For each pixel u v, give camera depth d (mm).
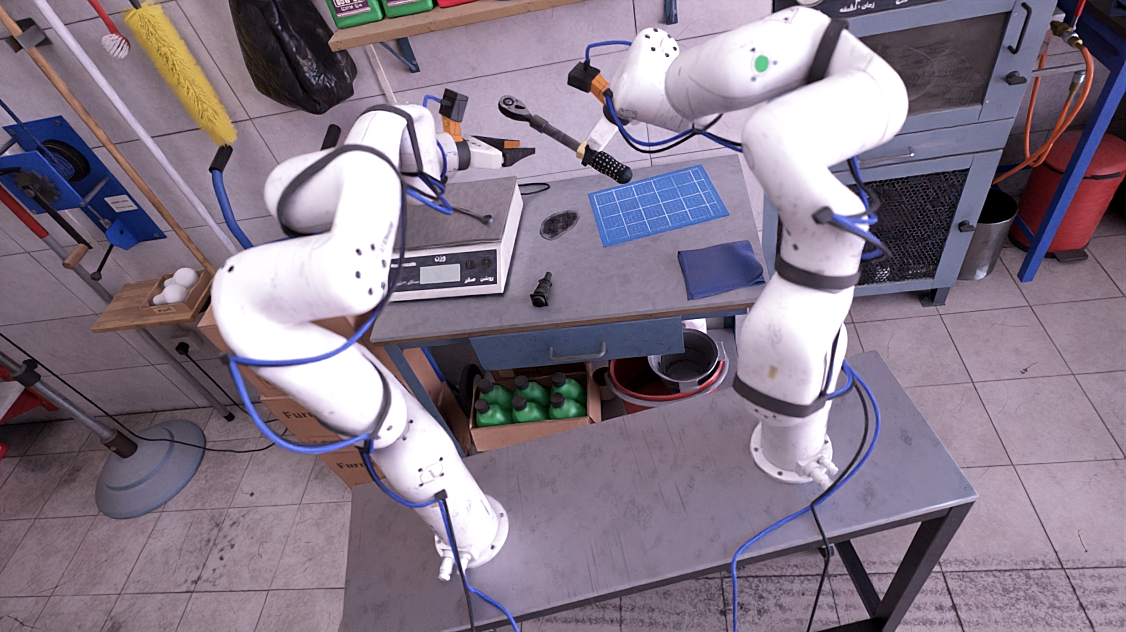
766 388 736
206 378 2439
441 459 808
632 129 1547
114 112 1579
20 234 1910
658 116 919
